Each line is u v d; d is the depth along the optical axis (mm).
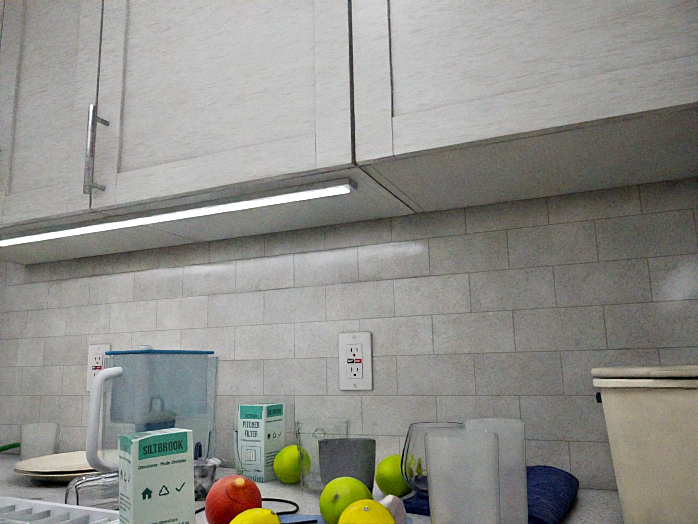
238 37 982
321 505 696
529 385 998
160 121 1026
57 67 1167
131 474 582
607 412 707
